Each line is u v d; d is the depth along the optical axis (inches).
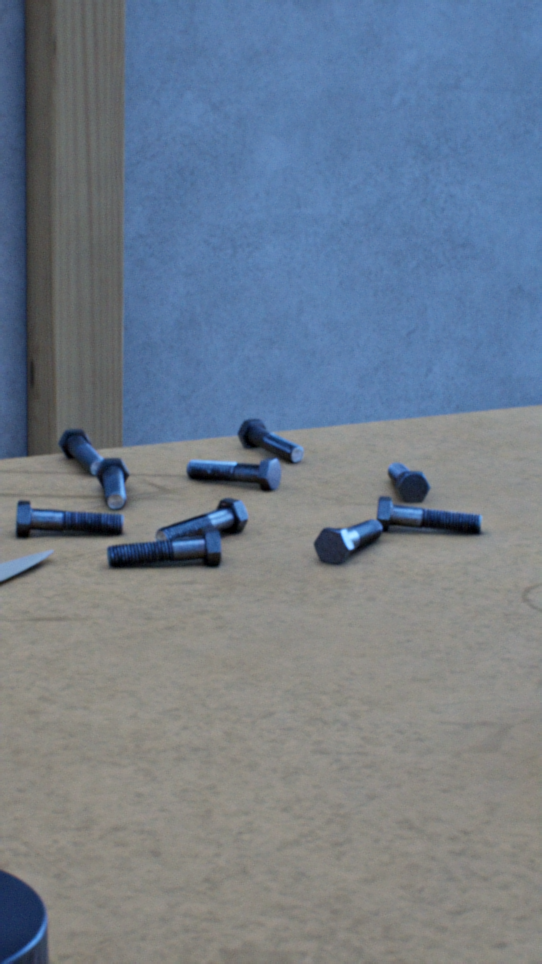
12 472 48.17
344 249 122.58
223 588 39.15
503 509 45.80
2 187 110.33
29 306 112.15
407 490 46.06
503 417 55.97
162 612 37.54
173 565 40.65
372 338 125.05
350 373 124.77
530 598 38.99
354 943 24.56
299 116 118.95
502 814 28.57
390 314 125.36
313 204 120.76
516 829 28.07
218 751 30.69
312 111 119.33
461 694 33.49
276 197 119.34
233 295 119.29
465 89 124.59
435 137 124.22
